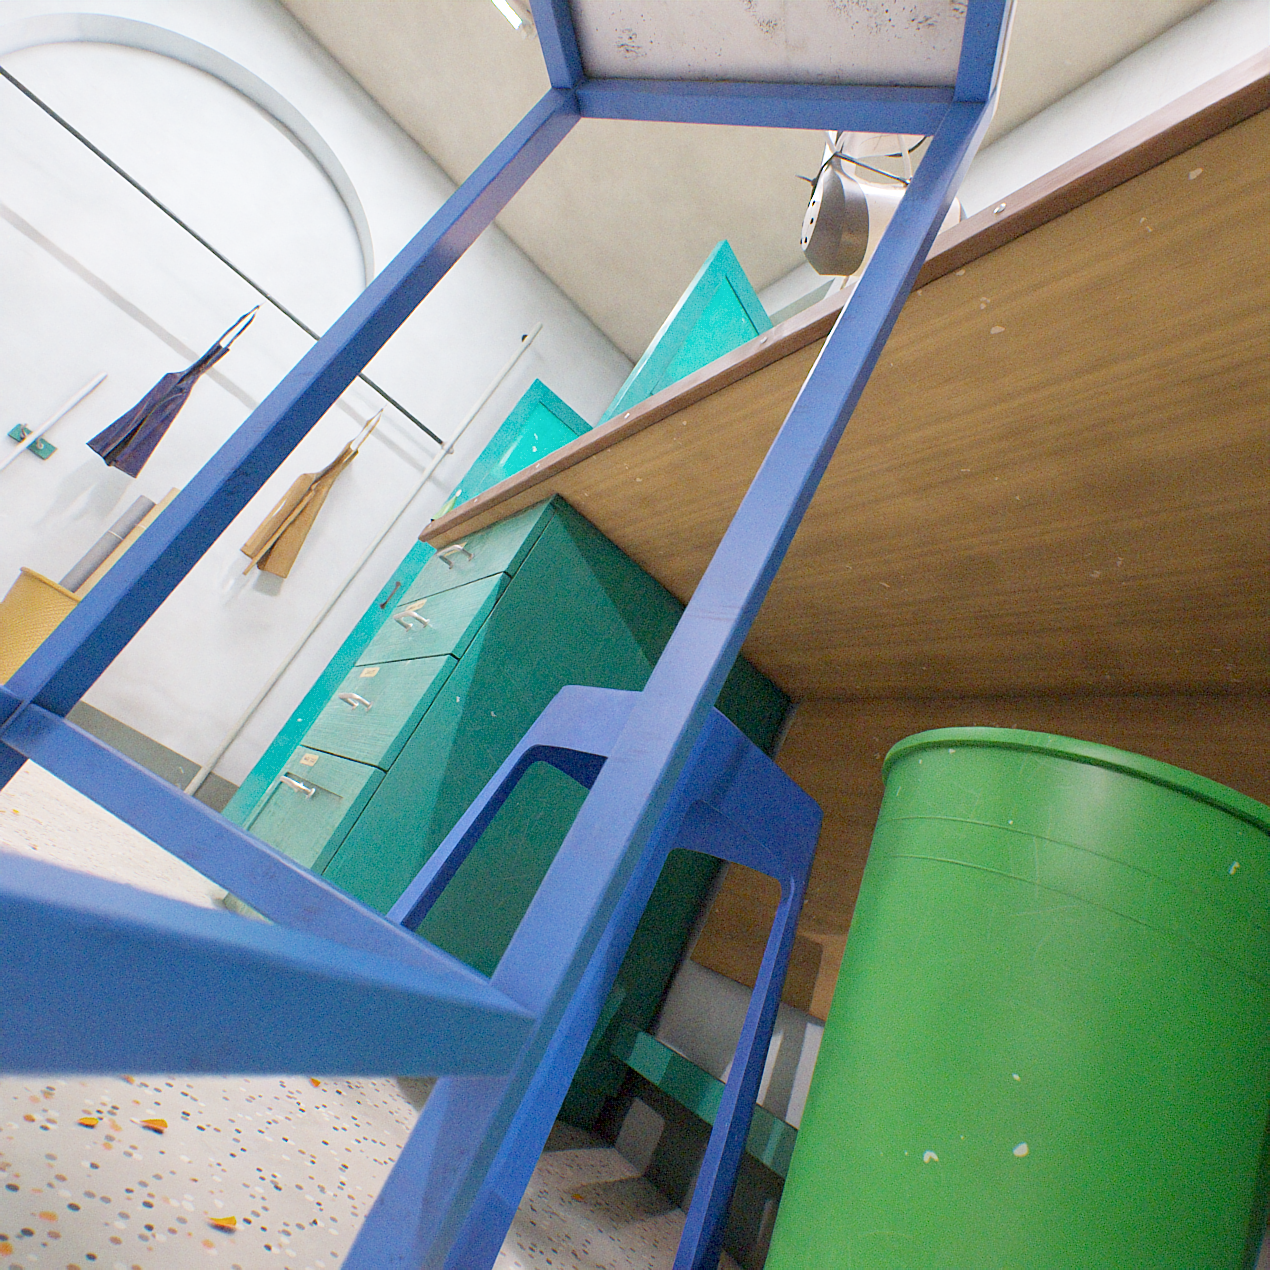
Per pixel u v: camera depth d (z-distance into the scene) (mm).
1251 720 875
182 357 3195
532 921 305
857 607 1129
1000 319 648
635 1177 1075
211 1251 420
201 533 484
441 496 3613
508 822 1158
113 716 2815
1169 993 422
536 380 3510
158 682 2905
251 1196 496
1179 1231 387
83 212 3046
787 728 1500
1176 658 898
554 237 3802
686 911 1325
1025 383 688
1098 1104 406
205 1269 403
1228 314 562
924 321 684
